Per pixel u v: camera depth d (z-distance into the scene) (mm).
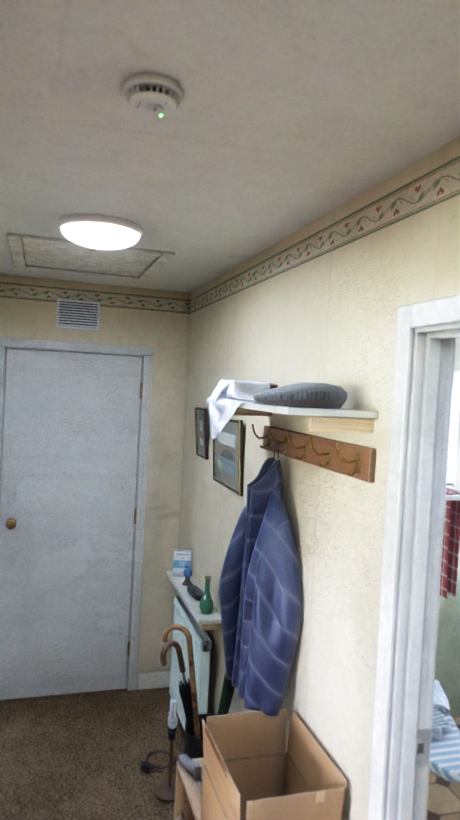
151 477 3682
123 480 3639
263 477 2082
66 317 3489
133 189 1786
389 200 1572
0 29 1005
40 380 3479
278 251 2314
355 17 922
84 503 3582
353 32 960
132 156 1528
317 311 1960
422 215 1432
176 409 3705
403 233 1505
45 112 1304
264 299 2440
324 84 1124
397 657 1460
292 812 1585
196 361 3485
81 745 3126
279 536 2007
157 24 966
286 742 2063
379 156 1447
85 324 3523
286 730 2067
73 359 3524
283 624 1956
